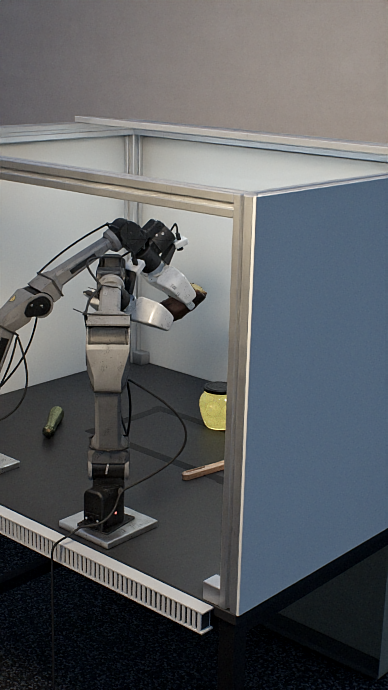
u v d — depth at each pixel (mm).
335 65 2689
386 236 1958
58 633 3186
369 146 2329
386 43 2580
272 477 1839
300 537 1949
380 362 2037
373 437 2076
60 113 3413
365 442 2057
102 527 2110
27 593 3409
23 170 2018
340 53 2672
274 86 2828
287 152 2767
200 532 2159
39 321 2999
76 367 3146
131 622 3257
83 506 2263
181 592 1930
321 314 1849
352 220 1861
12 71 3532
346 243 1862
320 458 1944
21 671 2992
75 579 3504
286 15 2759
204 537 2138
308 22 2718
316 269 1809
